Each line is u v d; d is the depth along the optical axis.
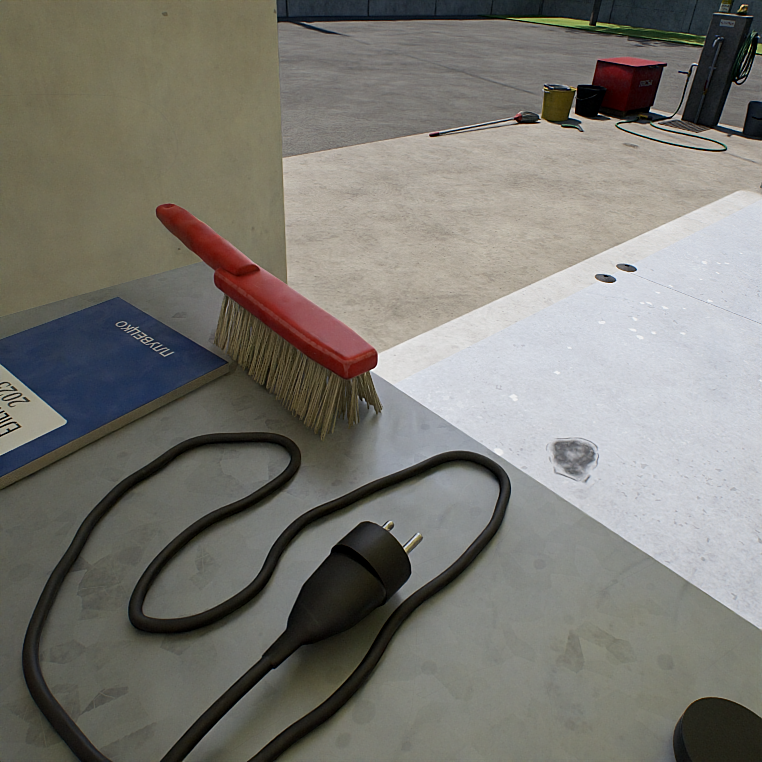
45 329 0.468
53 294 0.913
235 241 1.095
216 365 0.440
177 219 0.499
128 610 0.280
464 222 3.282
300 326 0.393
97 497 0.342
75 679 0.256
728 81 5.662
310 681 0.262
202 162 0.983
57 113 0.808
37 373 0.420
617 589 0.310
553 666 0.274
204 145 0.972
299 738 0.239
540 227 3.286
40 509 0.332
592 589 0.309
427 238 3.063
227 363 0.444
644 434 1.856
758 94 7.877
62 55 0.782
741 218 3.619
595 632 0.289
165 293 0.545
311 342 0.381
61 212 0.869
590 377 2.100
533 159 4.449
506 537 0.335
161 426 0.395
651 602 0.305
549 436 1.823
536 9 18.742
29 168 0.815
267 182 1.085
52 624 0.277
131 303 0.527
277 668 0.266
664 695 0.265
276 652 0.253
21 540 0.314
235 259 0.452
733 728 0.240
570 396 2.000
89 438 0.375
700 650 0.284
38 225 0.855
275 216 1.130
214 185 1.016
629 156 4.697
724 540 1.521
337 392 0.384
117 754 0.233
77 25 0.778
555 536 0.337
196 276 0.577
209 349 0.474
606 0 17.336
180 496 0.346
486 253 2.947
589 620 0.294
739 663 0.279
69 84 0.802
